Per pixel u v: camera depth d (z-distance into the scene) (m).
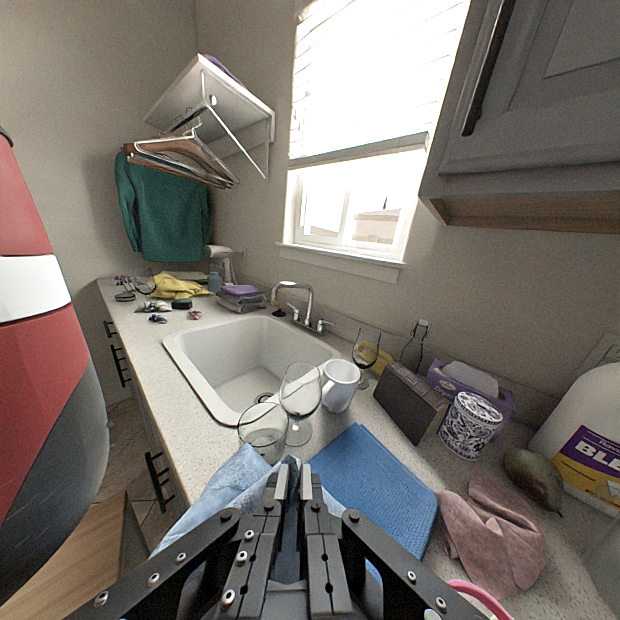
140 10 0.933
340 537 0.084
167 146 0.813
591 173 0.203
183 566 0.064
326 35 0.721
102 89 0.922
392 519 0.271
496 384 0.418
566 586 0.242
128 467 1.014
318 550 0.068
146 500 0.905
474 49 0.230
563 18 0.187
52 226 0.936
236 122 0.925
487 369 0.536
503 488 0.337
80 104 0.890
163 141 0.800
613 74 0.178
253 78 0.885
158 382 0.459
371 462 0.341
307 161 0.769
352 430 0.393
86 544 0.288
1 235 0.087
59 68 0.826
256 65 0.859
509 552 0.253
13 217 0.092
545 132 0.205
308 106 0.804
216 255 1.094
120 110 0.981
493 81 0.221
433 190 0.292
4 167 0.091
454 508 0.272
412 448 0.389
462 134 0.223
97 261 1.083
